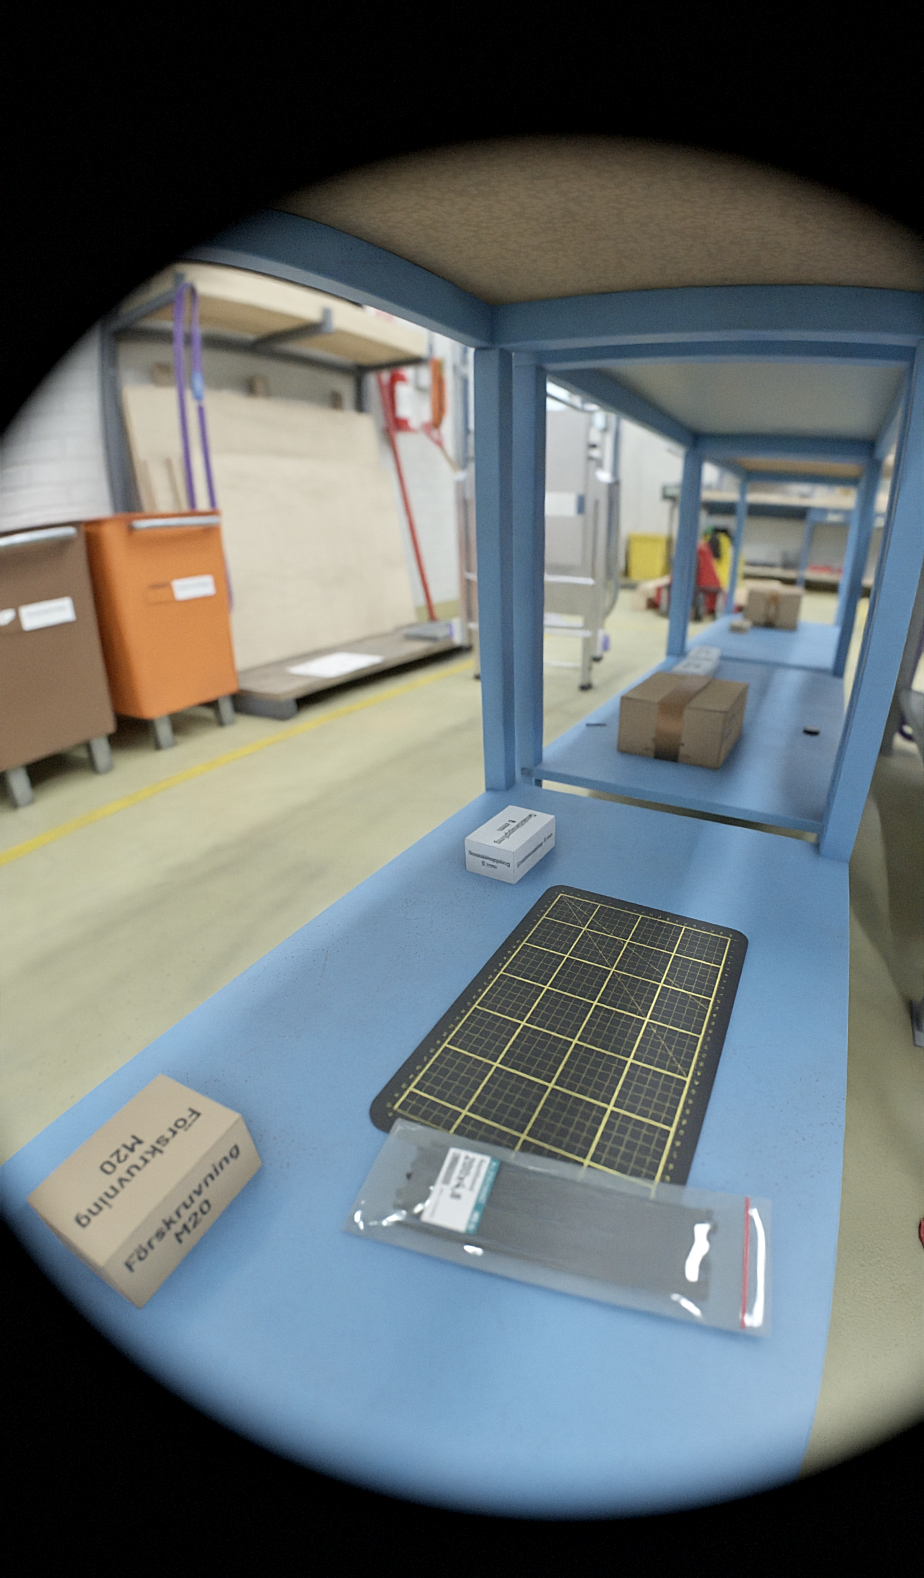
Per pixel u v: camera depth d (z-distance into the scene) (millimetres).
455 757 1595
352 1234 357
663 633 3441
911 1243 513
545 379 814
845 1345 437
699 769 1081
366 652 2340
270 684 1888
